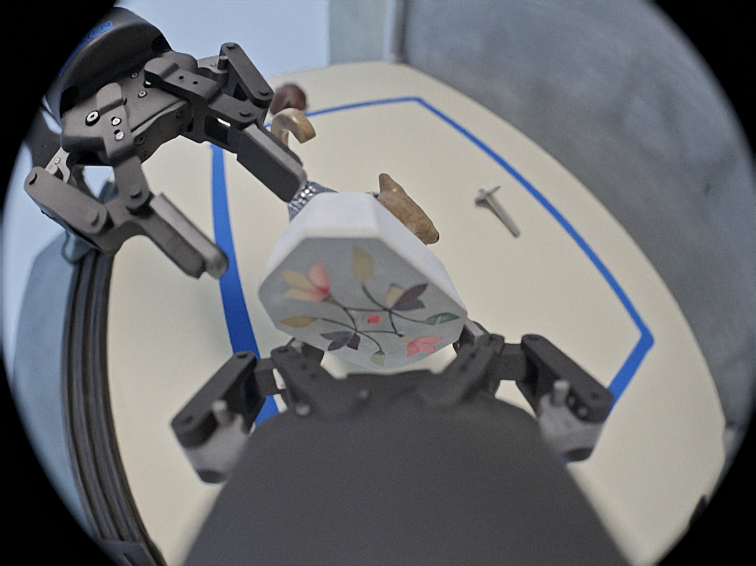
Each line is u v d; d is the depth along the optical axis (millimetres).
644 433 196
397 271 100
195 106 83
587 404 58
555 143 449
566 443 58
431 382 69
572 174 446
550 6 257
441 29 526
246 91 98
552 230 350
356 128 451
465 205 356
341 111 492
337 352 133
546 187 409
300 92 448
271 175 109
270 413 206
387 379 88
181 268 83
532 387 100
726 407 173
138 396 189
